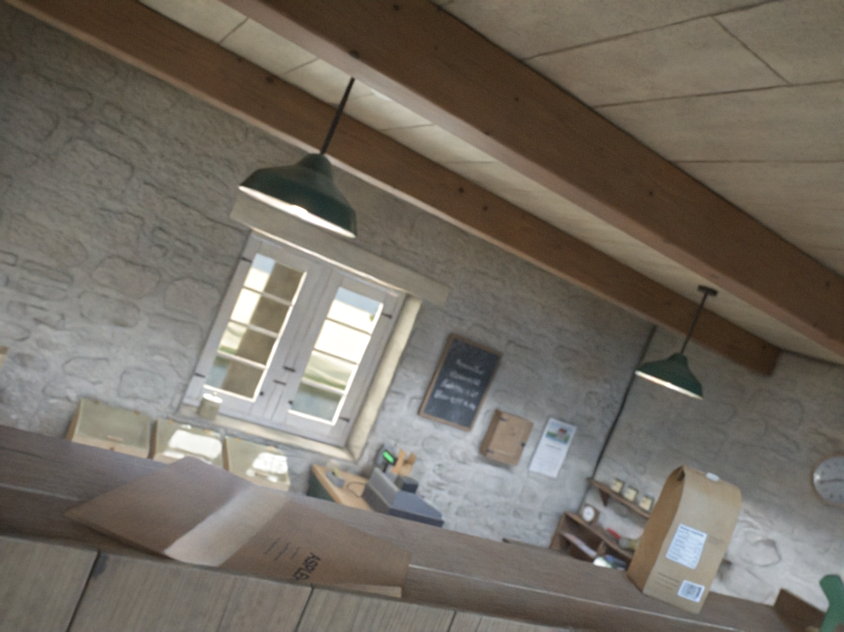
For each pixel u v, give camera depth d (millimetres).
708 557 1098
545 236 3590
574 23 1416
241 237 3993
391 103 2575
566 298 5099
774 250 2225
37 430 3725
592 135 1836
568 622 849
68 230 3613
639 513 5064
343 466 4567
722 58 1317
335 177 4178
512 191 3216
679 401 5099
